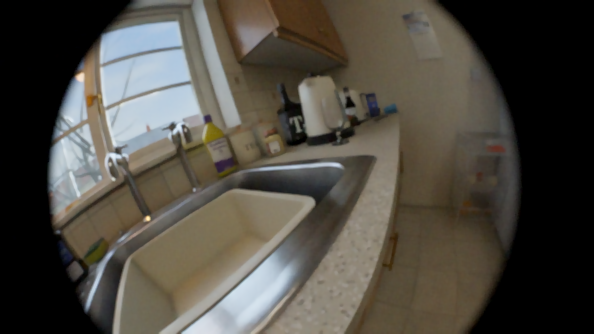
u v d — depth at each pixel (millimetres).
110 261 175
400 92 863
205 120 452
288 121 565
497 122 350
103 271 132
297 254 103
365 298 68
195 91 650
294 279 82
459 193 776
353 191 152
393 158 199
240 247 390
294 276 84
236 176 478
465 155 671
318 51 656
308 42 578
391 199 121
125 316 85
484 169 543
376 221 106
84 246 195
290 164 348
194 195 395
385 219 104
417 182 1078
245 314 66
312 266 89
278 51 630
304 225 132
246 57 596
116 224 305
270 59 703
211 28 483
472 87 419
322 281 78
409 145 1009
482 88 353
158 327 127
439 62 523
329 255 95
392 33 632
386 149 245
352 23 762
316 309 63
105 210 278
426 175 993
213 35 502
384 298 622
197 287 278
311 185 313
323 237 108
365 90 1044
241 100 661
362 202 135
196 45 574
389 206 115
